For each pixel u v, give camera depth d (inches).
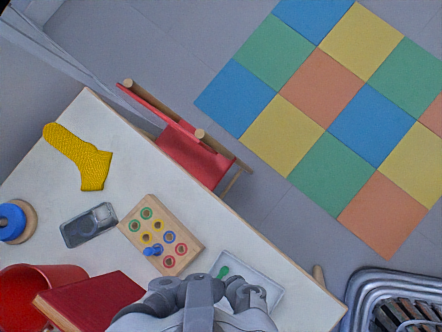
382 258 45.78
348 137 47.59
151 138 39.15
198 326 5.18
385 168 46.77
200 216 26.93
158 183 27.46
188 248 25.55
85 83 31.87
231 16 50.98
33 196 28.16
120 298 23.42
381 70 48.21
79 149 28.09
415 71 47.83
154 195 27.26
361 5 49.42
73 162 28.20
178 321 5.75
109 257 27.14
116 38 52.03
